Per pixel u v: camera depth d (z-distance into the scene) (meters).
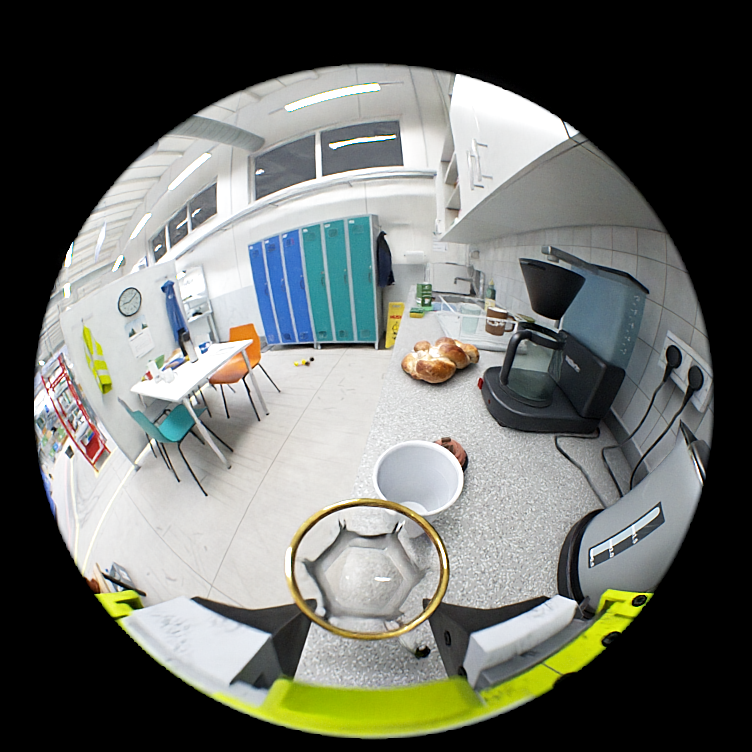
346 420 1.747
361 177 1.539
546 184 0.148
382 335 3.128
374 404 1.897
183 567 0.632
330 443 1.551
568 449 0.281
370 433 0.364
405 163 1.486
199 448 1.493
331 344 3.117
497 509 0.229
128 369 1.089
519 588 0.133
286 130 0.958
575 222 0.244
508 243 0.792
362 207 1.993
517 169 0.150
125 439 1.060
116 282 0.639
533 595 0.117
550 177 0.116
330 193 1.873
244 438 1.606
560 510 0.197
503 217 0.492
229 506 1.082
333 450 1.495
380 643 0.110
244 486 1.225
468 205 0.524
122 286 0.739
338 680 0.065
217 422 1.786
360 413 1.809
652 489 0.051
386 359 2.595
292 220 2.174
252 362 1.761
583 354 0.268
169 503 0.988
